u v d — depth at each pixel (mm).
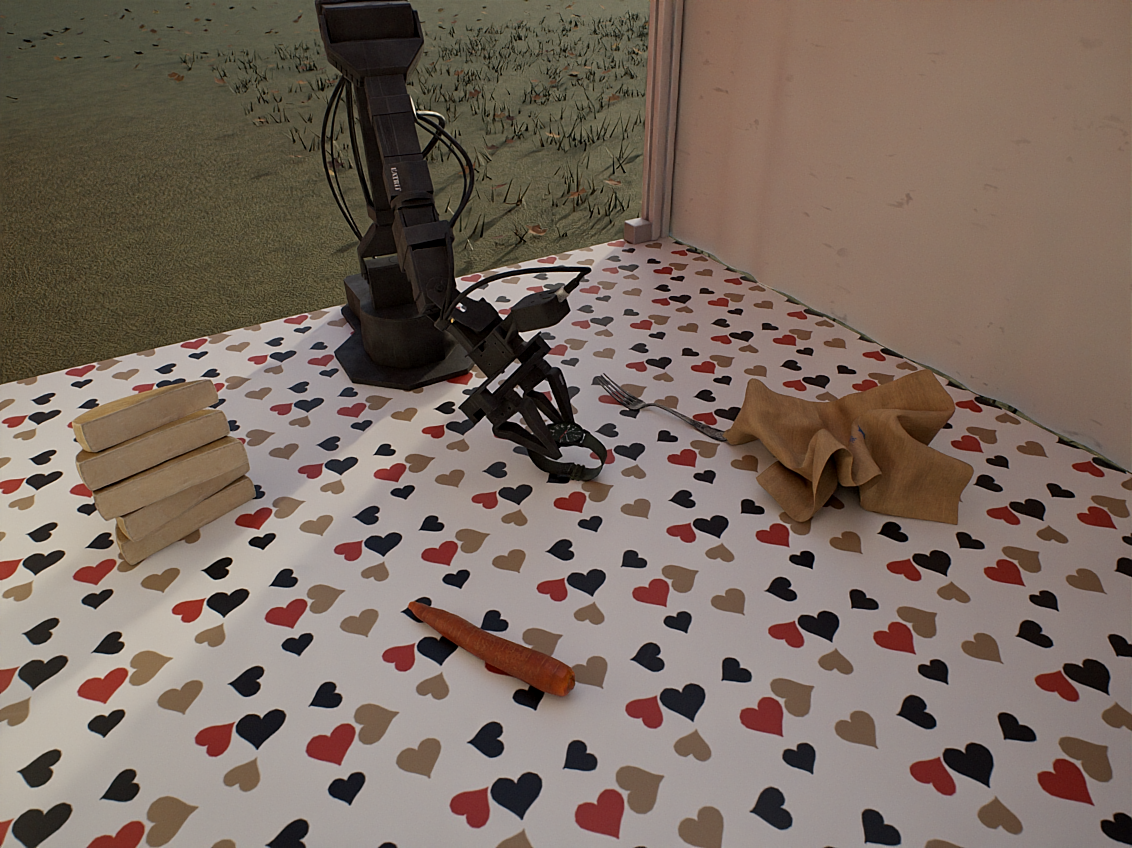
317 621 670
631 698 600
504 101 5660
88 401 981
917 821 516
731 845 505
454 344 1064
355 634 658
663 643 644
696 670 621
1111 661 621
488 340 768
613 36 8705
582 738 572
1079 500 788
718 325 1130
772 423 842
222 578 716
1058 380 868
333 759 561
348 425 926
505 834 513
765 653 634
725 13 1153
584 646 643
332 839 512
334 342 1105
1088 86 752
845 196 1056
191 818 526
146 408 721
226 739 576
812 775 544
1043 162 810
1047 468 833
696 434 898
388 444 891
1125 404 813
